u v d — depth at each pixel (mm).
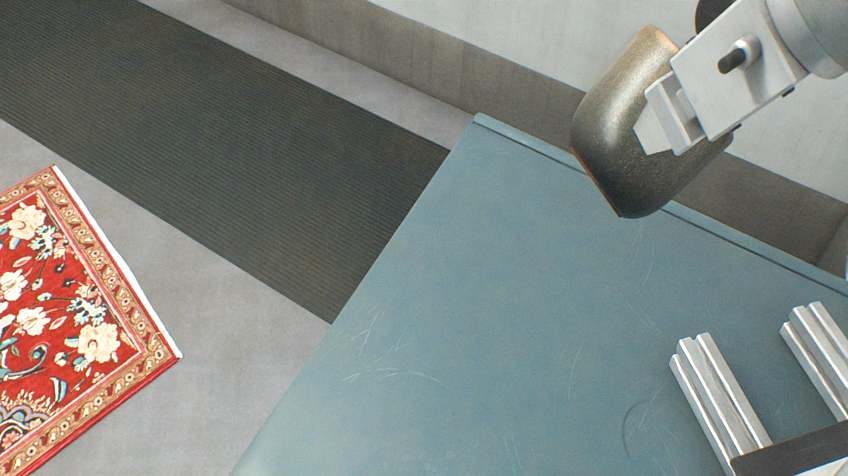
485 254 623
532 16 2066
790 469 464
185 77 2449
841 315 599
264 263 1933
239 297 1858
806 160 1851
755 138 1896
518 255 624
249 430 1616
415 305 583
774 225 2006
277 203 2080
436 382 537
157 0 2771
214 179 2134
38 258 1894
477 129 734
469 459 498
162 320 1798
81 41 2557
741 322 589
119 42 2569
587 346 565
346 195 2116
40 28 2601
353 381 533
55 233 1954
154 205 2048
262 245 1973
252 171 2164
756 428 489
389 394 528
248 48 2591
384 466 491
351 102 2415
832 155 1806
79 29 2606
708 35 315
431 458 497
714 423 511
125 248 1945
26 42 2540
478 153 709
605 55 2006
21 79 2399
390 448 500
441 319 575
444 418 517
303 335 1792
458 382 538
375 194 2129
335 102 2405
